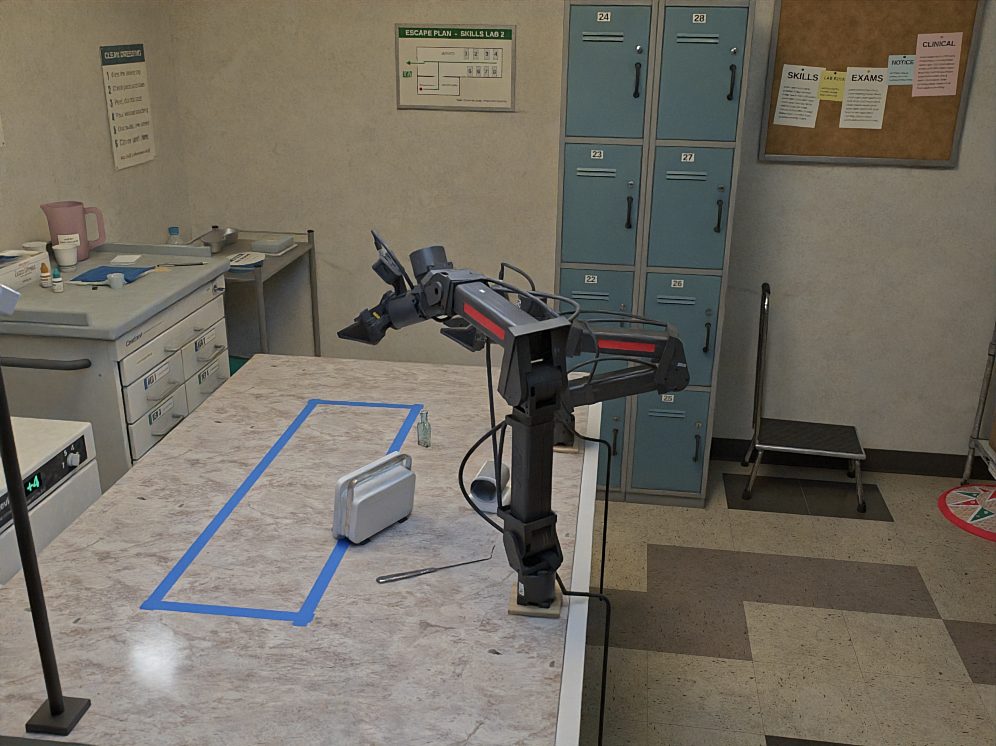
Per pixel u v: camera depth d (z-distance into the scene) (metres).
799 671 2.718
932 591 3.105
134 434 2.433
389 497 1.715
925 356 3.724
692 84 3.061
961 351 3.697
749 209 3.621
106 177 3.314
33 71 2.880
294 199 3.866
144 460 2.000
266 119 3.766
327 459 2.016
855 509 3.613
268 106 3.746
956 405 3.776
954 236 3.549
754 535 3.423
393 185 3.787
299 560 1.646
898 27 3.314
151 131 3.587
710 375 3.400
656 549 3.325
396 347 4.034
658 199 3.206
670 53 3.038
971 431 3.804
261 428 2.160
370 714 1.290
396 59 3.600
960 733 2.492
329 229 3.890
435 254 1.615
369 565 1.635
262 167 3.838
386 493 1.703
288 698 1.317
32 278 2.613
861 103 3.417
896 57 3.347
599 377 2.037
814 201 3.577
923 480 3.846
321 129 3.749
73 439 2.155
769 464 3.964
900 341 3.717
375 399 2.329
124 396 2.394
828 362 3.788
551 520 1.486
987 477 3.856
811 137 3.484
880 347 3.737
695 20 2.992
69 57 3.057
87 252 2.861
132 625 1.468
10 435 1.122
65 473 2.130
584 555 1.679
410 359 4.044
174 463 1.989
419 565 1.637
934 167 3.474
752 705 2.582
